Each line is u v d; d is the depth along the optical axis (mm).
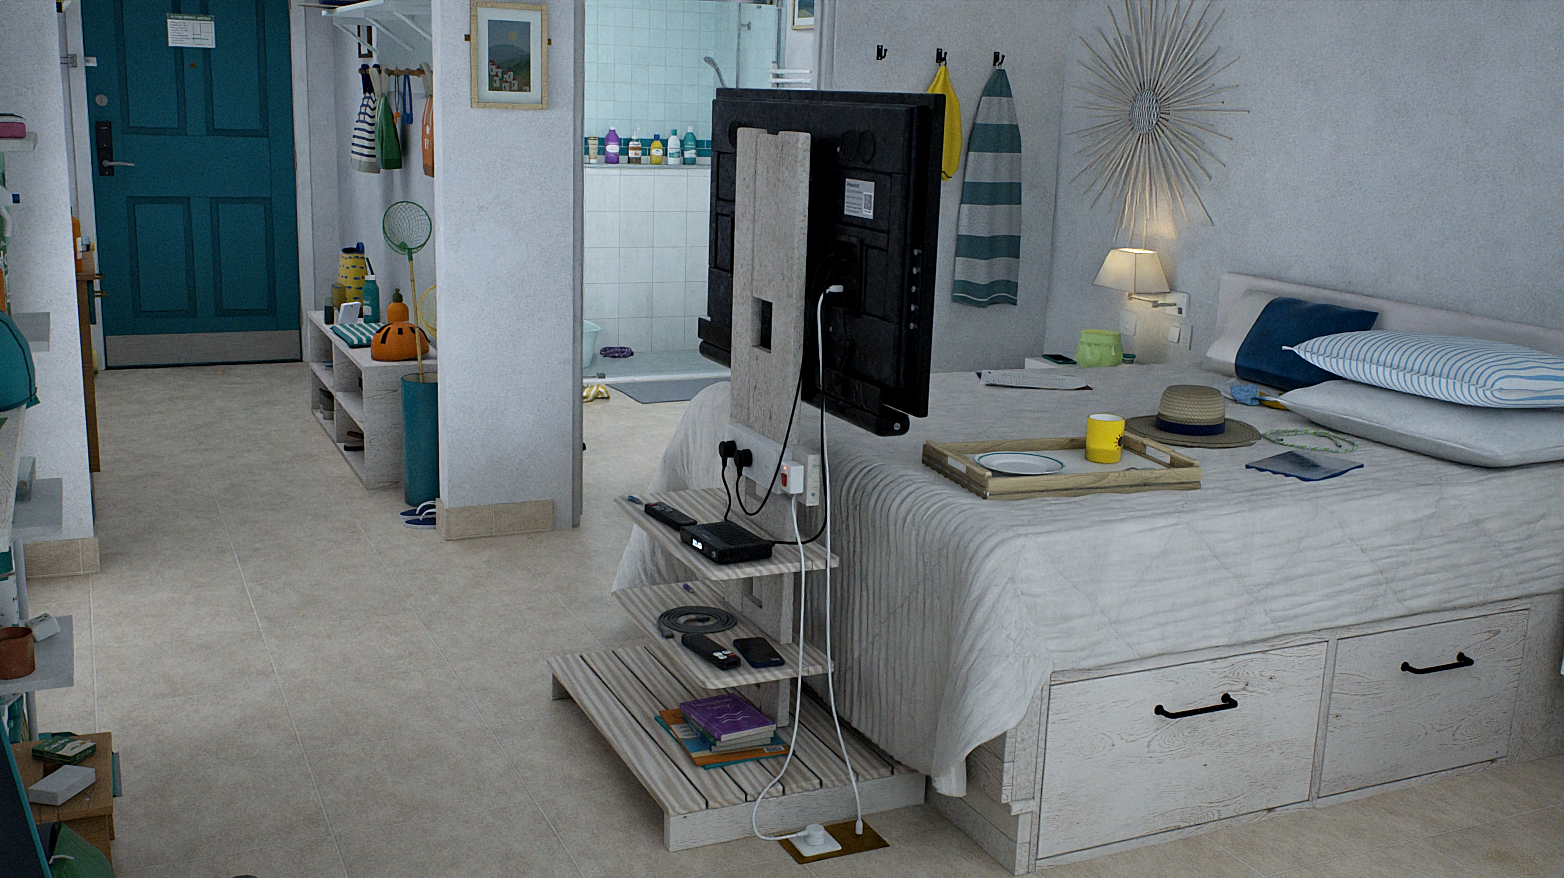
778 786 3023
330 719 3497
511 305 4826
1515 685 3432
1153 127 5064
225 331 7690
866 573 3161
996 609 2703
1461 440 3385
